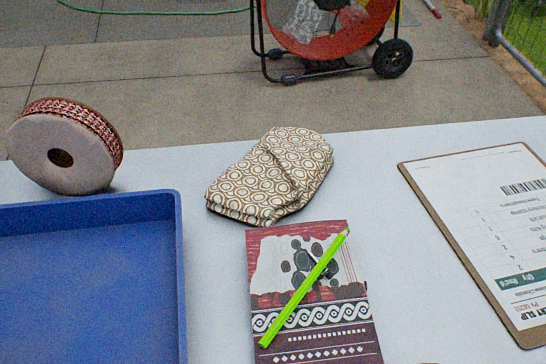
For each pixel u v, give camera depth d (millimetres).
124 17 3018
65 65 2607
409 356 551
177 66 2635
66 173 685
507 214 709
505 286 619
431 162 786
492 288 616
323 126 2293
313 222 644
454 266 644
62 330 558
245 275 623
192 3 3193
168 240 656
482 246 664
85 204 643
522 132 858
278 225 644
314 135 794
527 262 647
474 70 2701
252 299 570
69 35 2834
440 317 589
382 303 600
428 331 575
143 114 2316
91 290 597
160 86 2491
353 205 718
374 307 596
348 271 591
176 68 2620
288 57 2740
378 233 681
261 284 584
